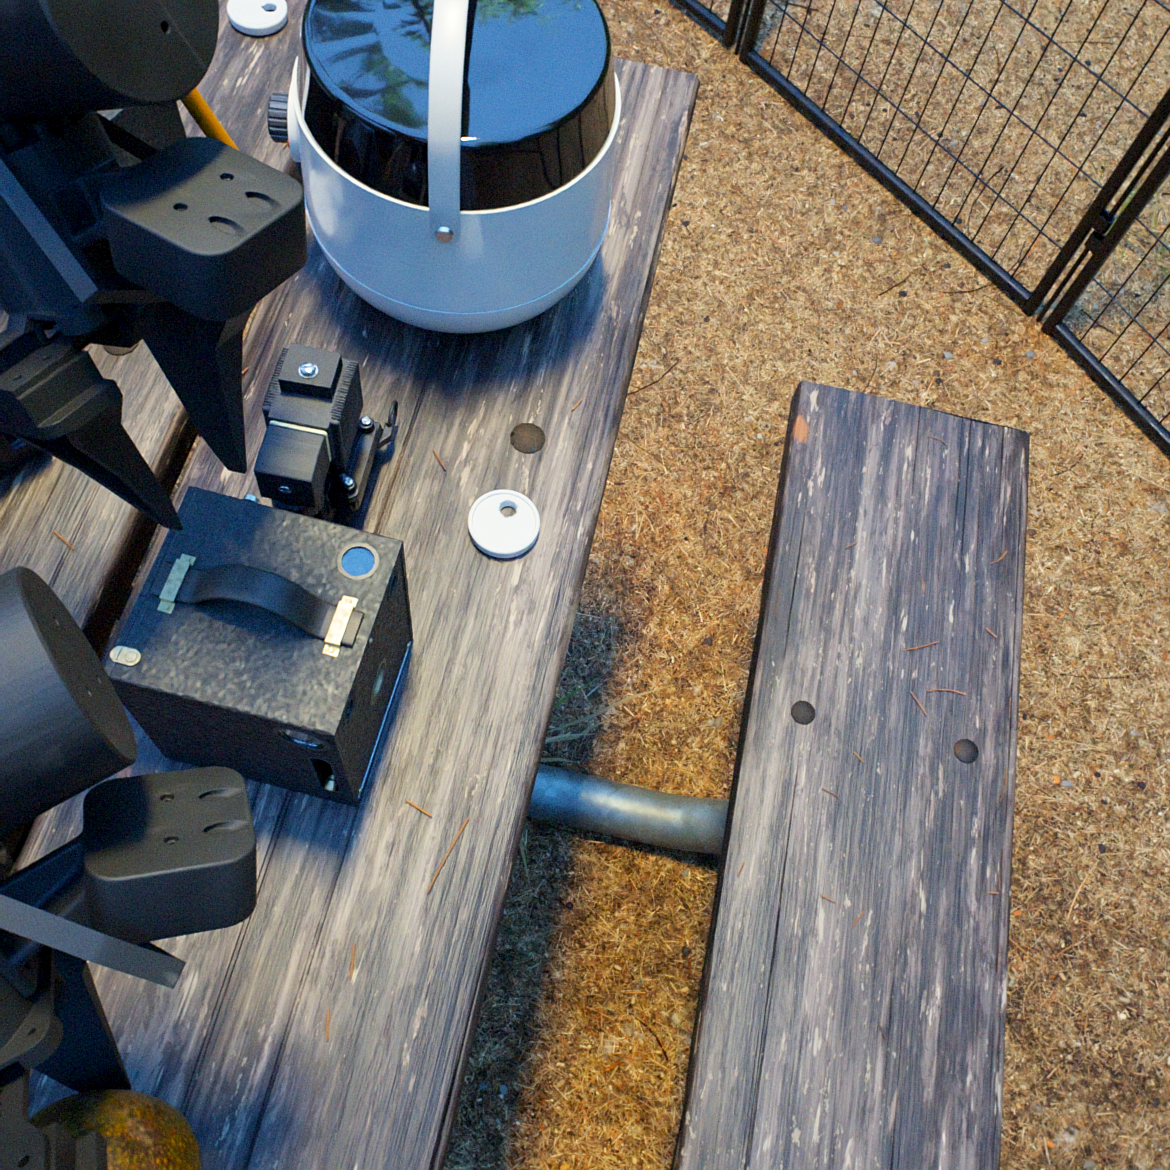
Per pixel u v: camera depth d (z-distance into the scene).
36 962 0.346
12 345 0.387
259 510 0.513
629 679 1.432
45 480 0.631
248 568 0.478
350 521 0.642
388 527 0.643
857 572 1.028
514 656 0.618
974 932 0.898
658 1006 1.266
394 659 0.576
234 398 0.457
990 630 1.018
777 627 0.994
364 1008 0.533
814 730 0.957
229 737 0.510
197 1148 0.414
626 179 0.779
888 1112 0.833
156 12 0.320
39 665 0.290
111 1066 0.424
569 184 0.596
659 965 1.286
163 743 0.546
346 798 0.560
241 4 0.797
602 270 0.742
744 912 0.884
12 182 0.350
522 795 0.587
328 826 0.567
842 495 1.062
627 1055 1.240
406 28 0.576
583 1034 1.245
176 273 0.338
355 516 0.644
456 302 0.637
